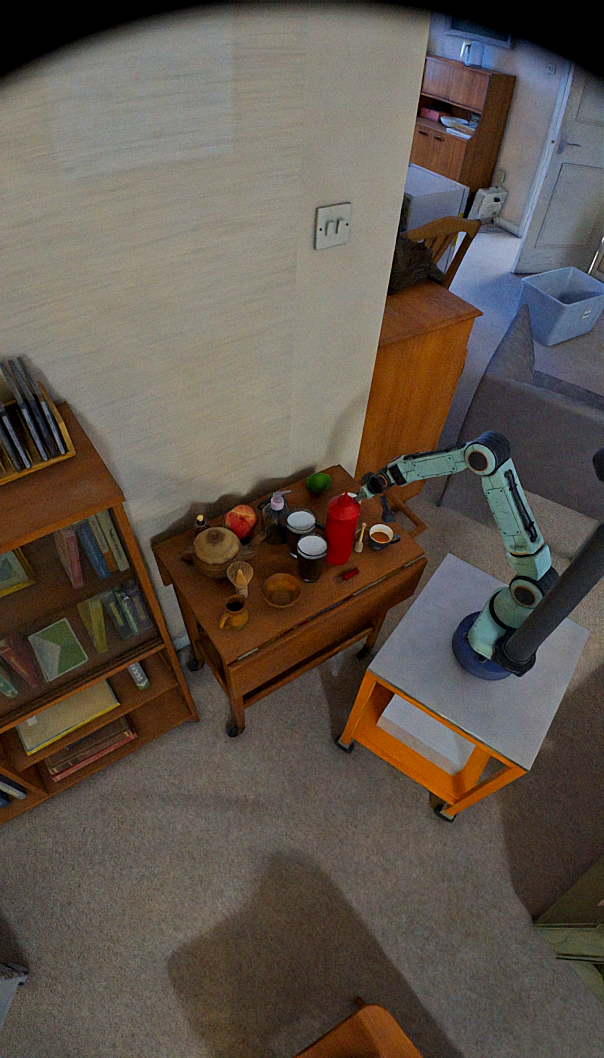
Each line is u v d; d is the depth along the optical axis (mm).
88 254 820
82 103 640
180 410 1182
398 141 959
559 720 1881
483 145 3955
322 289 1150
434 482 2536
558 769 1779
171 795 1680
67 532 934
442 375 1789
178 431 1223
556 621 890
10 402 899
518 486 932
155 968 1400
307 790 1710
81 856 1558
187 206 850
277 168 881
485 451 889
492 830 1659
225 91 731
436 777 1536
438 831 1653
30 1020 1291
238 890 1533
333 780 1732
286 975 1410
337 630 1406
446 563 1410
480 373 3080
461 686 1211
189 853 1585
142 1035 1299
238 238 949
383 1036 1009
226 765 1743
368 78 824
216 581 1315
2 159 640
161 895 1512
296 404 1383
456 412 2852
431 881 1568
